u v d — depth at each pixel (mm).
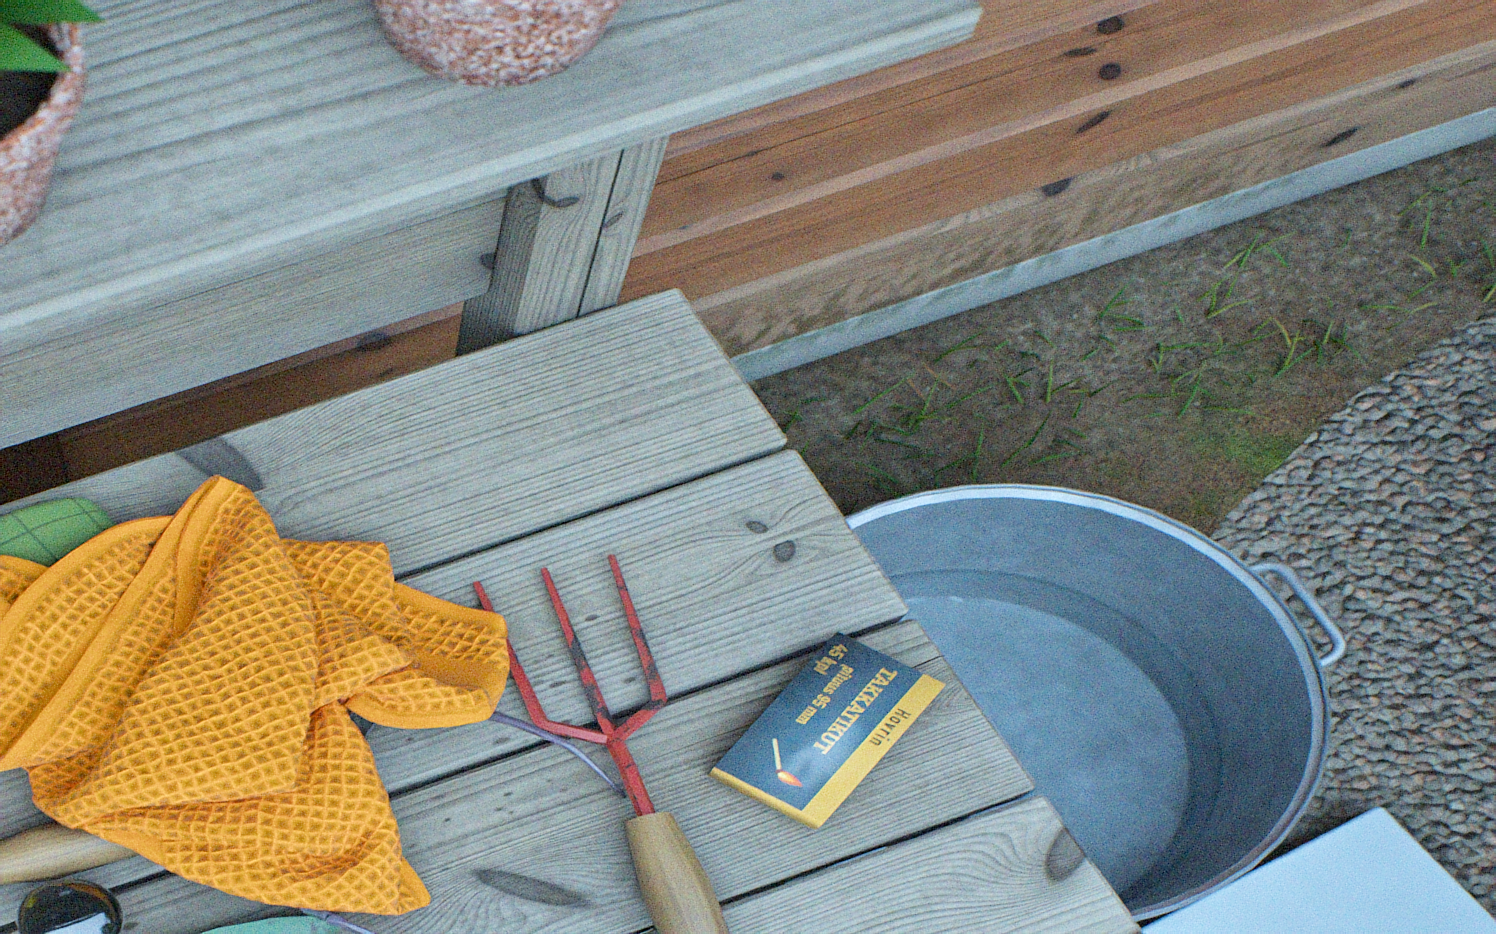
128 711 1301
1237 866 1981
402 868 1340
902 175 1982
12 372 1318
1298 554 2304
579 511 1413
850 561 1404
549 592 1388
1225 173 2261
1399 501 2320
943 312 2358
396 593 1390
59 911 1299
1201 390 2333
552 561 1401
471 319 1514
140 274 897
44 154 821
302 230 905
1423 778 2242
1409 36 2088
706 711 1377
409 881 1337
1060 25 1819
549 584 1388
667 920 1314
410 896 1332
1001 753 1372
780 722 1354
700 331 1444
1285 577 2075
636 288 2013
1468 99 2304
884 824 1359
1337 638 2057
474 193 924
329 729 1319
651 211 1870
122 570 1361
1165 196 2263
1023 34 1814
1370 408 2348
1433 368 2361
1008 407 2331
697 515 1410
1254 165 2268
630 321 1446
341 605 1364
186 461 1416
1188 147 2165
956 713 1378
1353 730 2255
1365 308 2378
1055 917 1346
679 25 928
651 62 924
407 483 1414
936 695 1381
